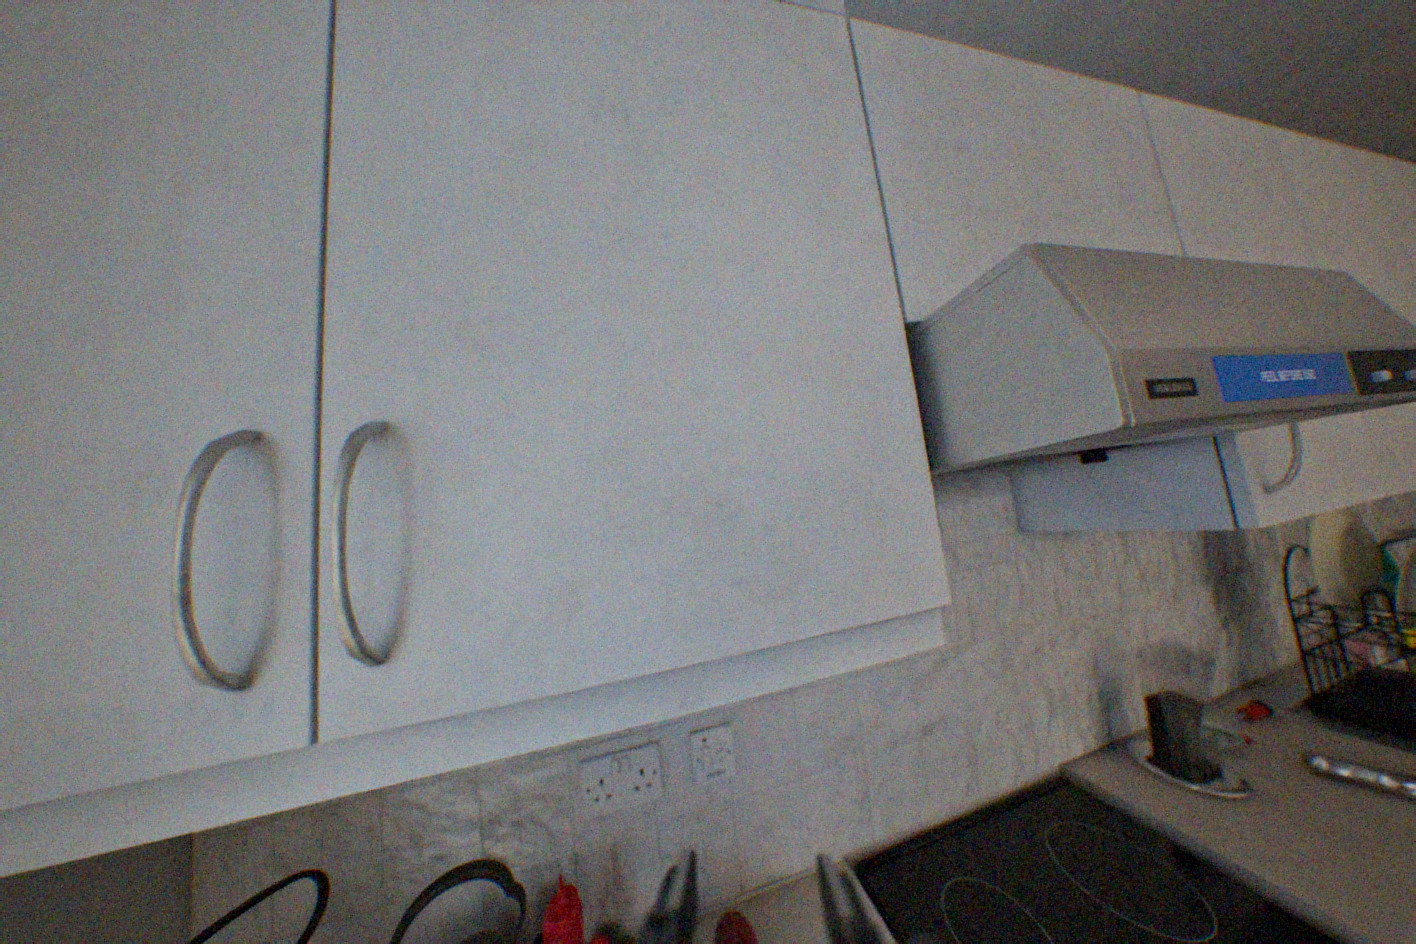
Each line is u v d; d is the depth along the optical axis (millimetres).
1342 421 522
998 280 276
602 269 298
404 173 274
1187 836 528
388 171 272
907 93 405
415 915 356
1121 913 458
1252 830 519
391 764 240
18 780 188
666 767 544
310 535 232
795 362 326
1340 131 896
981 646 692
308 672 222
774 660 306
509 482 262
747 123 350
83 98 234
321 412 246
